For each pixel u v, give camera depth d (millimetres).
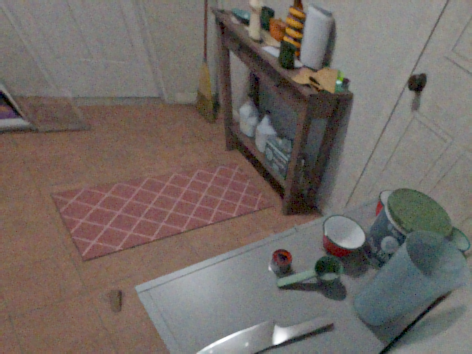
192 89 2087
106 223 1316
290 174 1465
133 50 1761
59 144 1511
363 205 694
